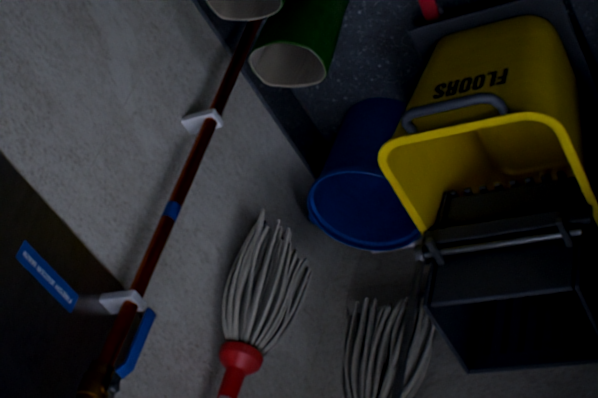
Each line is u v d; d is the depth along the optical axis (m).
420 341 1.522
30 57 1.273
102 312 1.282
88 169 1.325
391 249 1.743
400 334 1.528
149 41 1.503
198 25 1.628
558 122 1.236
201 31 1.632
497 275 1.337
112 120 1.390
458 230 1.422
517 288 1.300
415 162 1.456
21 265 1.178
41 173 1.246
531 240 1.334
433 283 1.399
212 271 1.519
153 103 1.480
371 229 1.787
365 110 1.769
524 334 1.445
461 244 1.420
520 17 1.462
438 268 1.408
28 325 1.165
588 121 1.505
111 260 1.326
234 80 1.573
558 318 1.432
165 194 1.459
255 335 1.430
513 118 1.253
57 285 1.222
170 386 1.373
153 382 1.344
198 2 1.628
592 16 1.528
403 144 1.346
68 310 1.229
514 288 1.303
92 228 1.307
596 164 1.458
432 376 1.551
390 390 1.520
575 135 1.349
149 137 1.454
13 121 1.223
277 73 1.371
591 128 1.514
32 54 1.277
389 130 1.712
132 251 1.367
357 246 1.770
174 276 1.435
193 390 1.415
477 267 1.369
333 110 1.851
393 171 1.397
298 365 1.673
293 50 1.404
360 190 1.841
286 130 1.789
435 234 1.442
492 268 1.352
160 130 1.481
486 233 1.387
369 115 1.750
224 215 1.578
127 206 1.379
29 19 1.285
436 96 1.395
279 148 1.770
